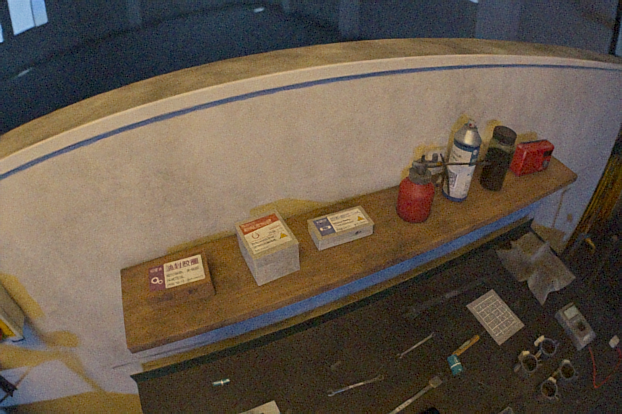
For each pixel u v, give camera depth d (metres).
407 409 0.843
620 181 2.140
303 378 0.928
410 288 1.153
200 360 0.932
